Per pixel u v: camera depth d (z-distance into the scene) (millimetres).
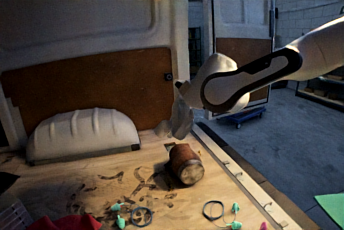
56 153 957
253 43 1382
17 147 1061
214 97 416
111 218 607
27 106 1024
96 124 1002
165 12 1047
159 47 1151
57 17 922
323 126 2297
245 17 1290
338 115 2589
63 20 942
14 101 987
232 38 1288
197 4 5969
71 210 632
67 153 976
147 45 1114
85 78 1083
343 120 2398
